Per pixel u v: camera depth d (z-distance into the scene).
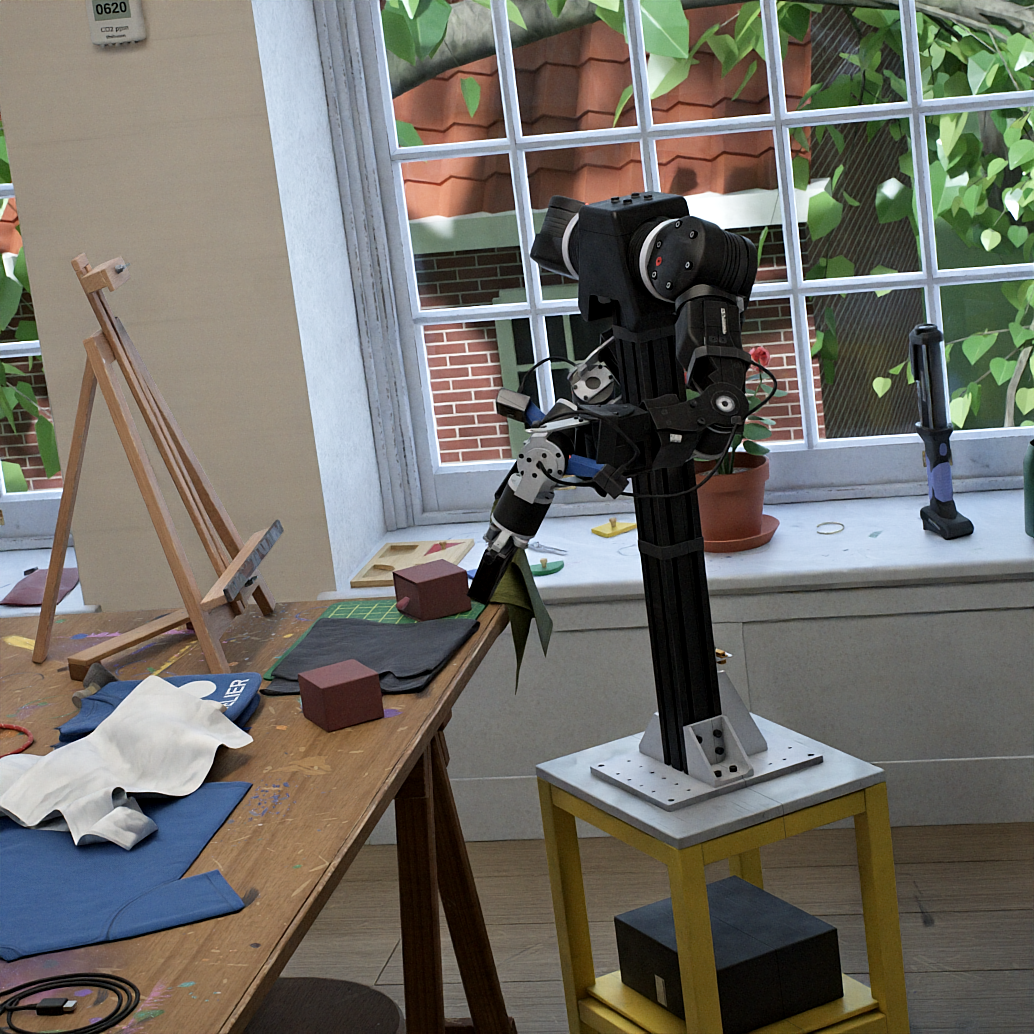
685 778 3.817
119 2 4.696
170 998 2.721
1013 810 4.780
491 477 5.239
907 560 4.710
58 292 4.884
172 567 3.604
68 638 3.873
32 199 4.847
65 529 3.724
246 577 3.649
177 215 4.803
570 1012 4.045
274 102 4.759
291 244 4.802
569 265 3.748
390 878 4.882
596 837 4.946
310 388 4.855
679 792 3.771
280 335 4.826
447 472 5.256
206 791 3.230
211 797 3.211
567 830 3.964
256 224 4.780
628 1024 3.927
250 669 3.650
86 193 4.825
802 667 4.791
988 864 4.636
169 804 3.206
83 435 3.687
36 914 2.947
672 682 3.816
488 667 4.904
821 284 5.027
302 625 3.802
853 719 4.798
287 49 4.847
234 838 3.096
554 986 4.394
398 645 3.631
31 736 3.484
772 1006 3.840
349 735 3.367
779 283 5.058
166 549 3.603
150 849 3.082
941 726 4.771
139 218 4.818
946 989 4.223
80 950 2.856
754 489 4.862
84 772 3.242
